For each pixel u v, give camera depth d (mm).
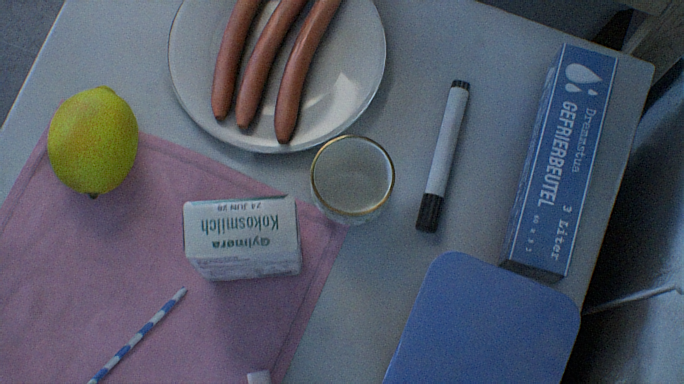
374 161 768
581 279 784
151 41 835
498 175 807
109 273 779
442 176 788
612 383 785
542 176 755
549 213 747
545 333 698
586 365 892
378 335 769
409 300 777
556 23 1067
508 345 696
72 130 736
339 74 821
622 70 834
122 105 764
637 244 872
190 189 799
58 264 780
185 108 800
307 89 817
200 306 773
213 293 776
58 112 754
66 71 826
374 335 769
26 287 775
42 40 1744
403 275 783
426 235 792
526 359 693
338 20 833
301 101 814
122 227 789
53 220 790
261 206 664
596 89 776
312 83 819
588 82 777
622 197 1005
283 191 800
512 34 842
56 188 797
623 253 912
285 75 802
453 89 812
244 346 764
